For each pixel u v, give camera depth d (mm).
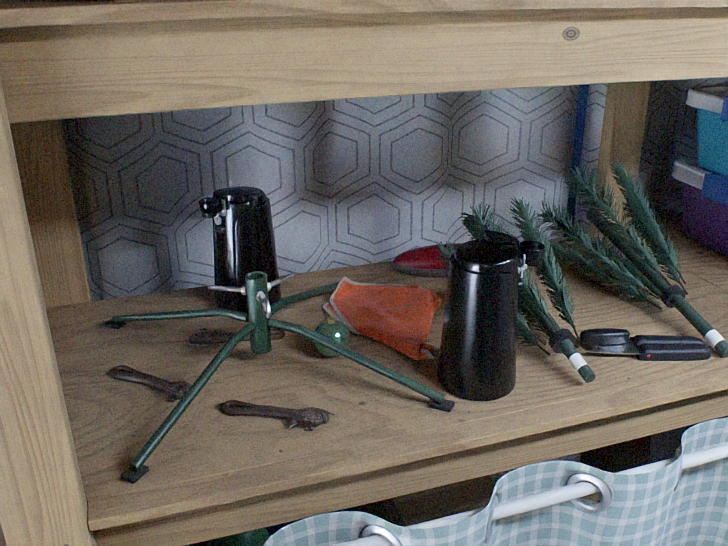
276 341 1209
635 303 1334
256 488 881
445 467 1021
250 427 990
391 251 1625
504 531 987
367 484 986
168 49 692
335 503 981
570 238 1371
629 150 1613
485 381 1032
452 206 1666
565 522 1006
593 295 1366
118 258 1418
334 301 1335
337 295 1354
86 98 685
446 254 1258
